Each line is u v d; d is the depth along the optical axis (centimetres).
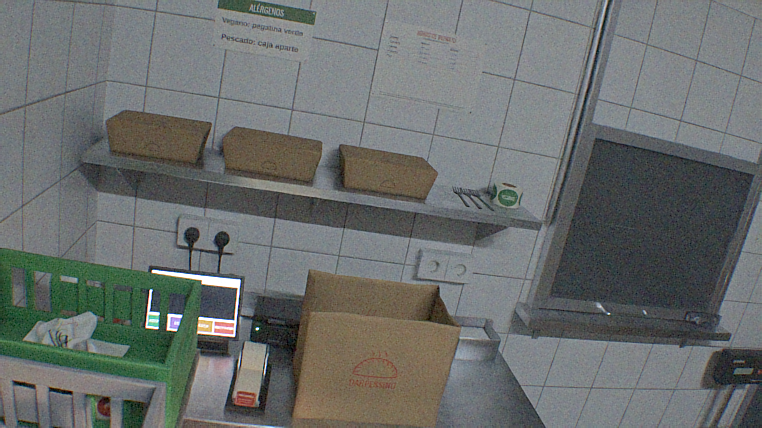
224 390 125.0
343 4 145.6
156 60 141.9
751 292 198.4
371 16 147.7
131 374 69.3
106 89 141.7
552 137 166.0
